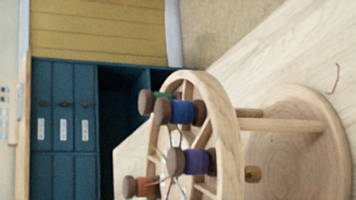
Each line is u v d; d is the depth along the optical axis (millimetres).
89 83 2711
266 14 2470
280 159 698
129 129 3103
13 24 3079
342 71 615
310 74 672
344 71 612
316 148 627
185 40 3379
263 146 739
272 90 724
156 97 640
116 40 3279
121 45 3282
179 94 651
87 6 3274
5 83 2963
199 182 589
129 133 3099
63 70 2681
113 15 3322
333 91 628
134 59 3287
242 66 840
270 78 760
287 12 727
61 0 3223
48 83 2633
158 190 697
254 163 759
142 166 1284
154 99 641
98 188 2577
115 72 2887
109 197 2958
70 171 2547
